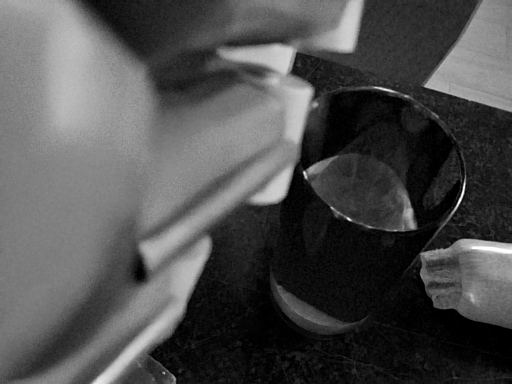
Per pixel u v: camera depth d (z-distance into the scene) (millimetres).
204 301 256
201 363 239
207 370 238
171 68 54
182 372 236
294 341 250
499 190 312
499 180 316
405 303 266
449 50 581
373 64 618
